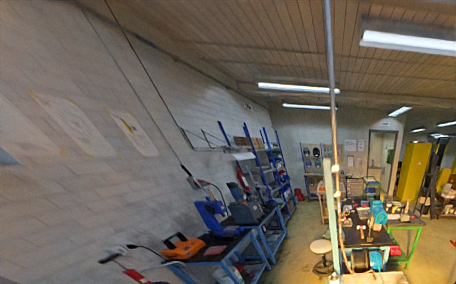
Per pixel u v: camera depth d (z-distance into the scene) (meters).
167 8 1.351
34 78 0.929
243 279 2.174
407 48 1.581
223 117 2.535
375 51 1.856
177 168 1.739
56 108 0.997
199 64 2.131
